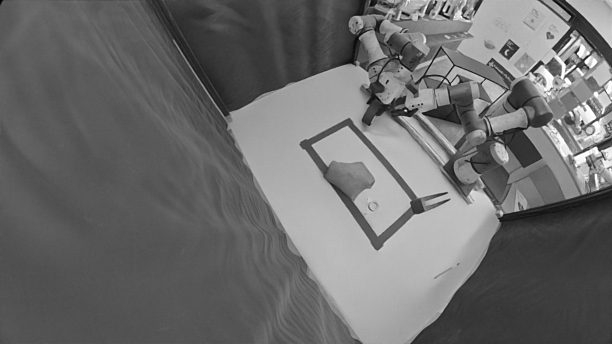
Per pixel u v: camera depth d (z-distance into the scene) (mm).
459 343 248
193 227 117
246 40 510
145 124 109
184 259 91
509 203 893
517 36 1352
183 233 100
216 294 104
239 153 623
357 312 433
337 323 368
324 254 512
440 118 1726
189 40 384
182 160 157
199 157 202
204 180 194
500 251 401
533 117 221
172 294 69
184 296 76
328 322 302
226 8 369
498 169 1018
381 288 459
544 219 292
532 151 742
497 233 477
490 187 964
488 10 1515
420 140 648
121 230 53
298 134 691
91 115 55
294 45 626
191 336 57
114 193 61
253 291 150
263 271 217
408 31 425
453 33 1604
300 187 602
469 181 530
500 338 168
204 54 453
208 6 328
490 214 524
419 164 627
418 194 578
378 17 484
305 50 688
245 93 710
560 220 222
